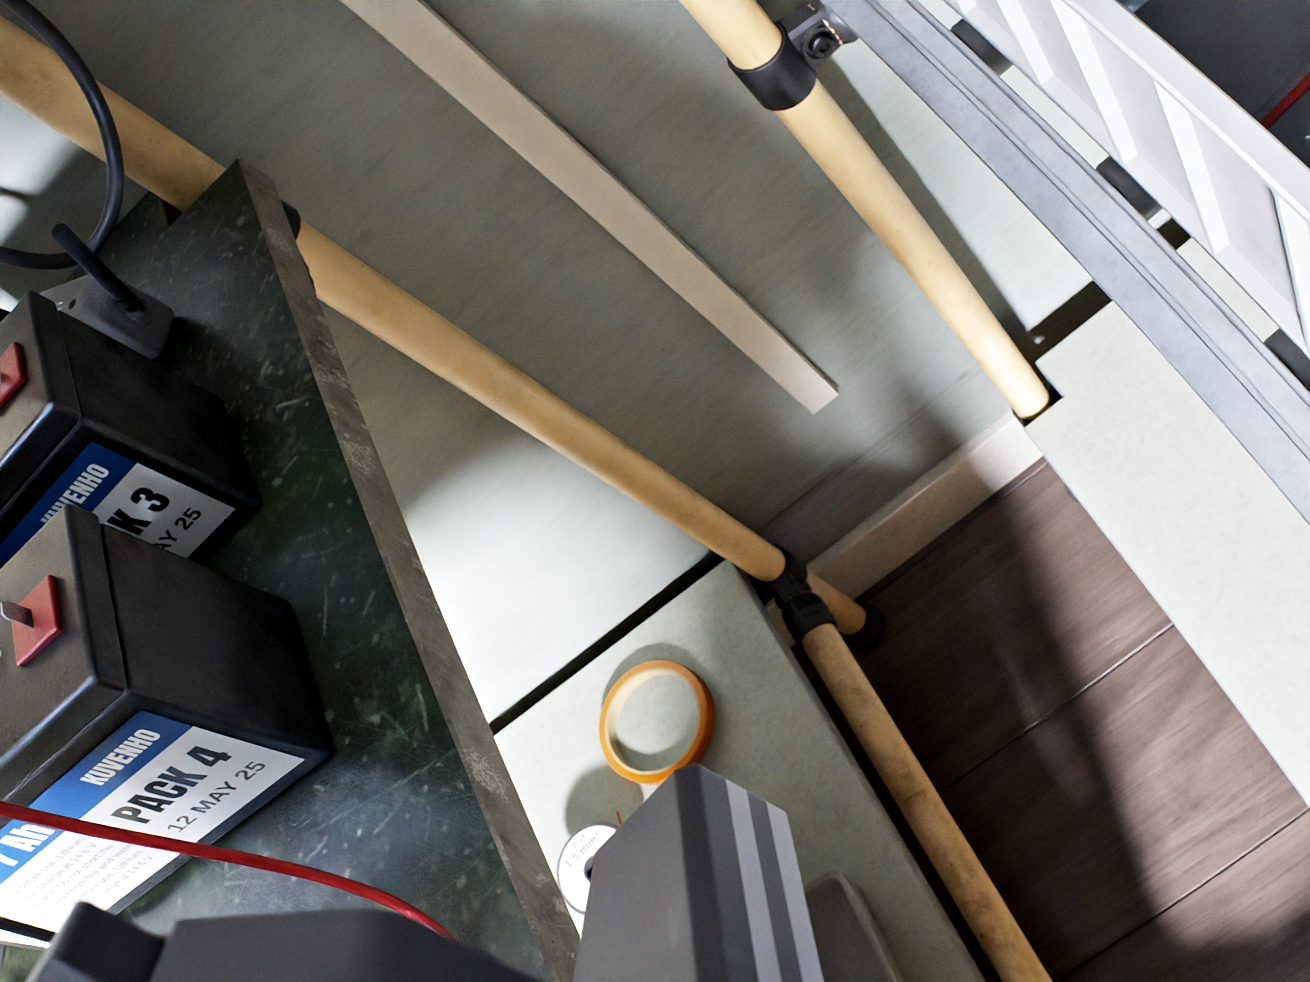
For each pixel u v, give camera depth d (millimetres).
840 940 866
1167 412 898
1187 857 952
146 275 575
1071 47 390
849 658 975
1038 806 1029
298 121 634
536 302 789
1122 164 449
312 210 676
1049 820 1020
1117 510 894
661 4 668
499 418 849
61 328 435
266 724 388
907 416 1029
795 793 927
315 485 459
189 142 617
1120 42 339
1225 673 815
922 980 830
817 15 628
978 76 474
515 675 1076
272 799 418
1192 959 921
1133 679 1025
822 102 665
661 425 919
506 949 351
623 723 1024
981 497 1143
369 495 450
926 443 1068
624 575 1033
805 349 920
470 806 375
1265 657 805
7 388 413
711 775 156
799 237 836
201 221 566
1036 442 945
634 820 158
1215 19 446
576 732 1044
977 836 1047
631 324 835
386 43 622
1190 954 924
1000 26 490
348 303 663
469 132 681
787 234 830
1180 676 1005
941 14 744
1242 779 950
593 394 868
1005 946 830
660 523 1002
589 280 793
